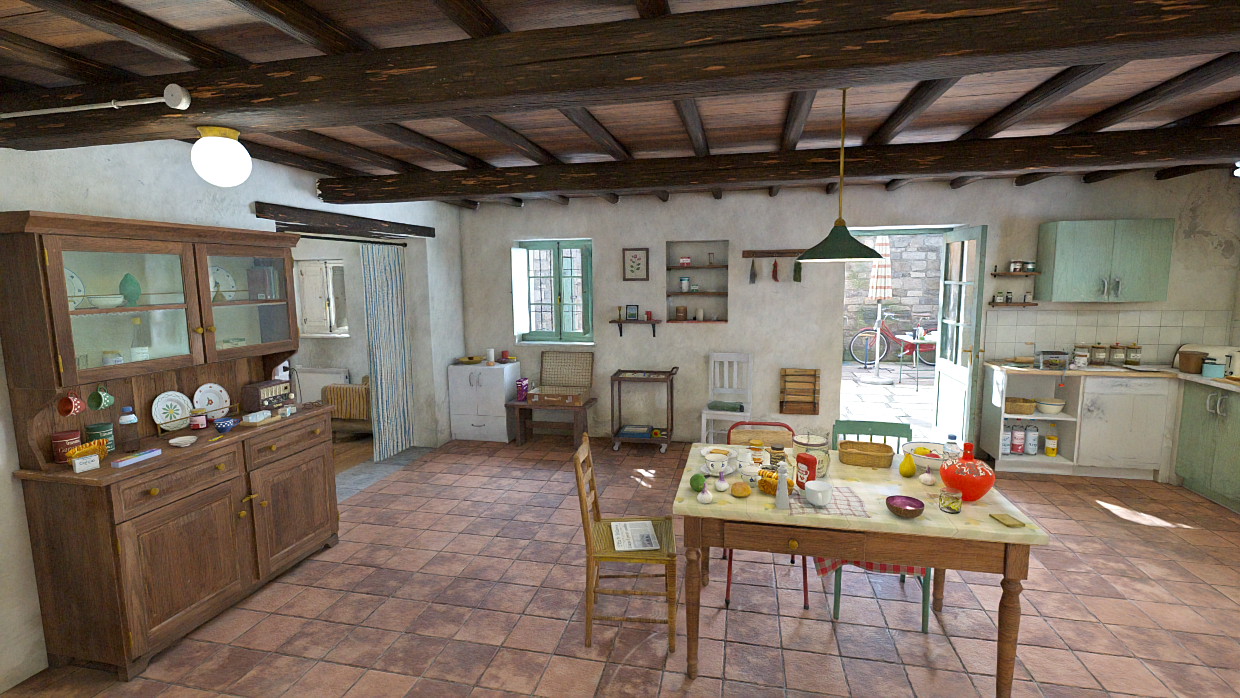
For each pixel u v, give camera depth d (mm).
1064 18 1317
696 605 2270
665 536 2637
